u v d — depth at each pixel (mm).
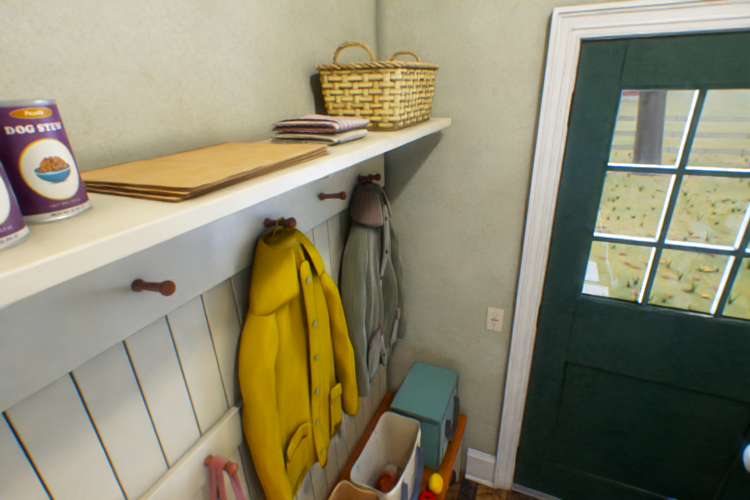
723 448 1505
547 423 1768
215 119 802
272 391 906
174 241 713
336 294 1143
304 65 1050
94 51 581
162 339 740
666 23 1086
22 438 551
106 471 672
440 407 1556
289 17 969
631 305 1431
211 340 856
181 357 787
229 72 819
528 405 1772
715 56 1085
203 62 758
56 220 387
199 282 779
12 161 356
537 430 1805
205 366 849
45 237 347
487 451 1971
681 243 1306
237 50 831
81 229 365
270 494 1010
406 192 1607
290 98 1014
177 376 784
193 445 845
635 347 1480
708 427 1497
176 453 808
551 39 1191
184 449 826
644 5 1079
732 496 1551
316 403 1127
